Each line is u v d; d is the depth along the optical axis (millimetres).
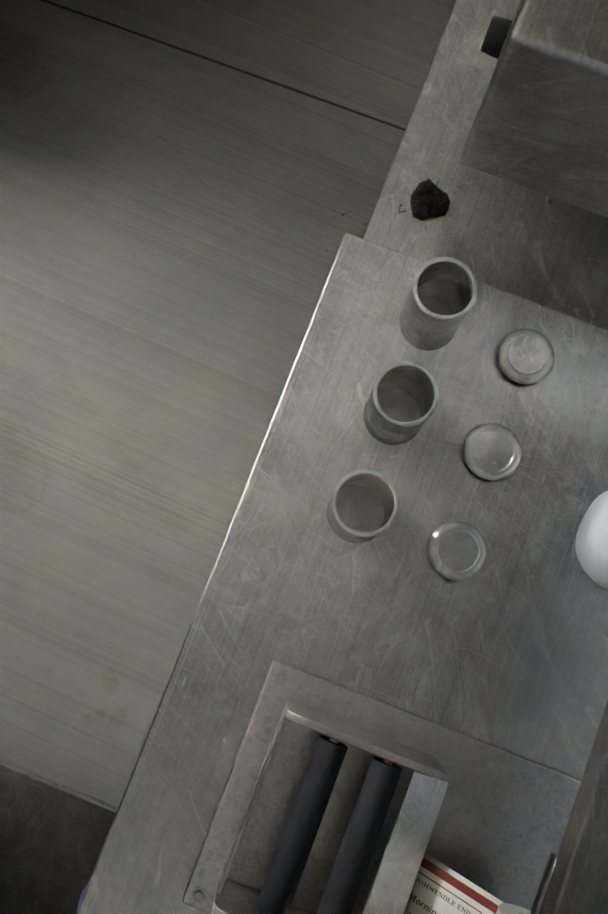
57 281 1963
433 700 958
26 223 1983
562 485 993
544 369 996
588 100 801
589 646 967
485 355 1015
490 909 842
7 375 1931
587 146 868
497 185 1258
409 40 2053
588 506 990
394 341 1017
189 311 1954
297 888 918
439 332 944
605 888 525
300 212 1989
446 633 969
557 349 1017
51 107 2025
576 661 965
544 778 935
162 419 1918
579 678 962
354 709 945
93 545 1877
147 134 2016
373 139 2016
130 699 1830
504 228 1249
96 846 1598
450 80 1282
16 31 2053
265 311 1955
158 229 1982
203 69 2040
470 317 1022
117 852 934
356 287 1027
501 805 931
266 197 1994
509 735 953
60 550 1875
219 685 960
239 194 1995
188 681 960
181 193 1995
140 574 1868
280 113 2024
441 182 1258
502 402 1007
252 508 988
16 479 1897
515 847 924
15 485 1895
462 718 955
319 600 973
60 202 1991
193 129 2018
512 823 928
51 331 1946
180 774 946
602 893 524
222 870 920
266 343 1944
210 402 1924
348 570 978
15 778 1615
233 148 2011
